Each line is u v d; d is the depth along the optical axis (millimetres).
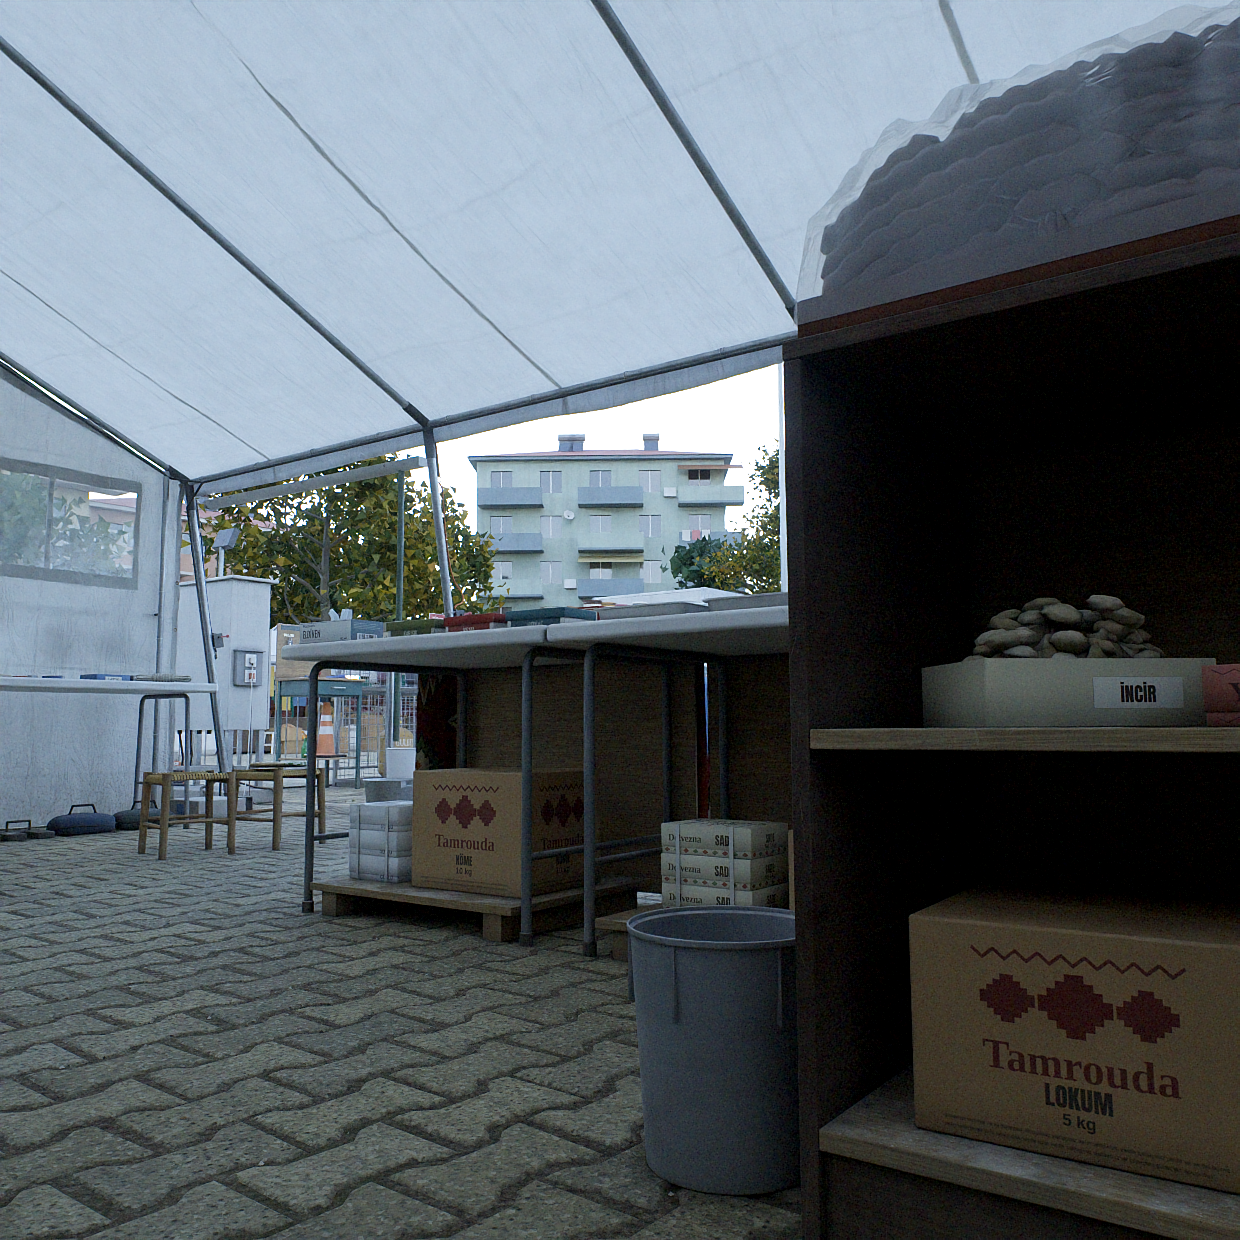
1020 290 958
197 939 2555
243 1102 1433
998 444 1428
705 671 6795
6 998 1996
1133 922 981
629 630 2294
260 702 7281
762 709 2861
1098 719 1017
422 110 3351
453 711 3564
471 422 4947
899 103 2997
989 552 1472
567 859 2747
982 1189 918
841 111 3074
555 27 3042
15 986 2090
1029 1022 959
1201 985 887
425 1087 1500
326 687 8654
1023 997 964
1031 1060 956
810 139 3194
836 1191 1005
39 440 5587
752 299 3848
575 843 2778
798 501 1074
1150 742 868
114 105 3728
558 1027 1782
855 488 1182
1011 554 1454
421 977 2146
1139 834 1334
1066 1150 934
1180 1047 891
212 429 5610
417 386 4842
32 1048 1681
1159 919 995
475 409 4862
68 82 3682
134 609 5961
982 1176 918
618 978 2138
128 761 5862
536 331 4230
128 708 5877
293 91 3405
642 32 3009
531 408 4724
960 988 995
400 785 5028
